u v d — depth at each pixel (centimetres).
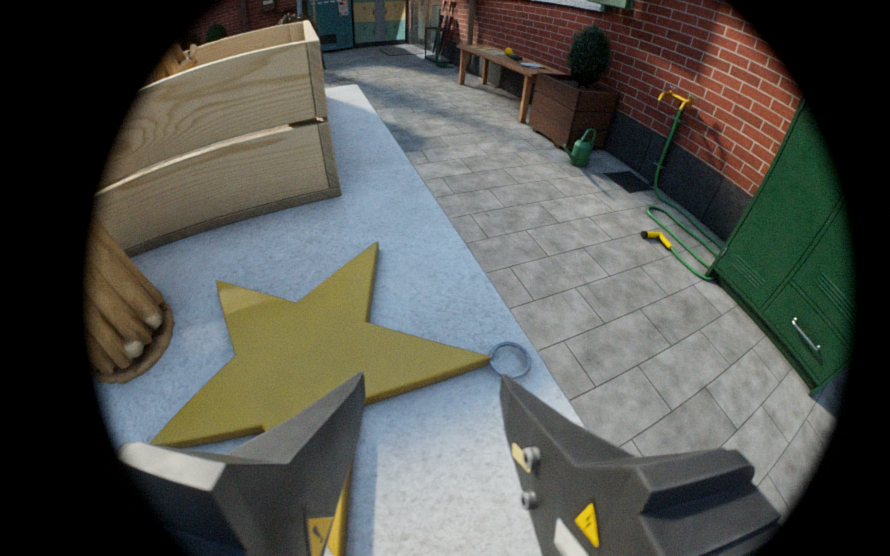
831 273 86.6
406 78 353.7
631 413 98.1
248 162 28.7
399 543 15.1
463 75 333.5
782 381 106.7
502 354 23.8
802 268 98.6
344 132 49.4
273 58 23.2
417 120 251.3
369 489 16.9
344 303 24.3
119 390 17.9
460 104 287.3
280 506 5.7
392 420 19.9
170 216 27.7
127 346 17.8
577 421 20.6
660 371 109.2
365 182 38.6
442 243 31.6
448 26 389.2
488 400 21.3
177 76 19.6
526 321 120.9
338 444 9.0
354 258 27.7
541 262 143.3
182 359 20.8
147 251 28.5
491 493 17.3
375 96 297.4
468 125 249.0
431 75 368.7
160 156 23.3
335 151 44.4
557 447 7.7
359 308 24.1
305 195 34.2
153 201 25.6
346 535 15.0
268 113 26.4
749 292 125.1
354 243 30.8
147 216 26.1
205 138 24.8
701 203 178.7
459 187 181.0
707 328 124.2
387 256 29.9
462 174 191.6
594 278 139.1
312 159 31.8
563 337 117.1
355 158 43.0
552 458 7.9
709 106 152.4
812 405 98.1
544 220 165.2
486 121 258.5
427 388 21.6
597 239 158.3
